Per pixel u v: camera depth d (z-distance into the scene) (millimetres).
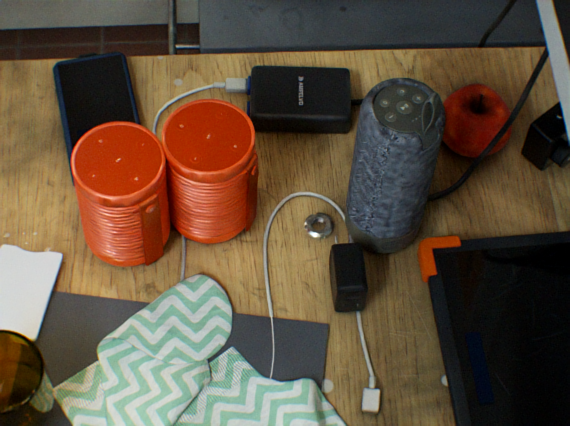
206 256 1178
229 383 1103
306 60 1310
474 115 1207
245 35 1456
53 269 1155
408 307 1157
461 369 1107
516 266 1167
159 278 1164
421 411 1101
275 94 1249
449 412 1101
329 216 1207
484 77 1307
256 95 1248
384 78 1301
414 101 1052
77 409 1083
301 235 1195
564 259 1173
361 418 1095
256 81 1257
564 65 587
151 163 1083
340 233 1197
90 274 1163
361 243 1175
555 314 1140
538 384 1102
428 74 1306
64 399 1088
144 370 1103
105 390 1091
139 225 1107
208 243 1174
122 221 1095
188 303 1137
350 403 1103
